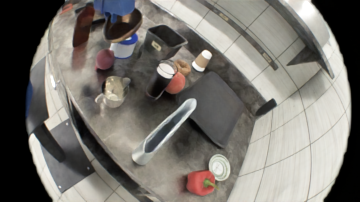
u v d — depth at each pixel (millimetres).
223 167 506
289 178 302
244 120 738
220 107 678
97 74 436
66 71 361
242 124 711
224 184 480
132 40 493
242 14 557
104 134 363
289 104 598
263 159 496
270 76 655
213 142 555
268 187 354
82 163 890
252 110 790
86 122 361
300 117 452
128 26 367
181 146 477
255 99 748
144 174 369
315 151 268
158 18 760
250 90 738
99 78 434
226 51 711
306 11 212
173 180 402
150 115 476
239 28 597
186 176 429
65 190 629
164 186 378
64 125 924
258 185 402
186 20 713
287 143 432
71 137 928
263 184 385
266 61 627
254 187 411
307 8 197
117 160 361
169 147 453
